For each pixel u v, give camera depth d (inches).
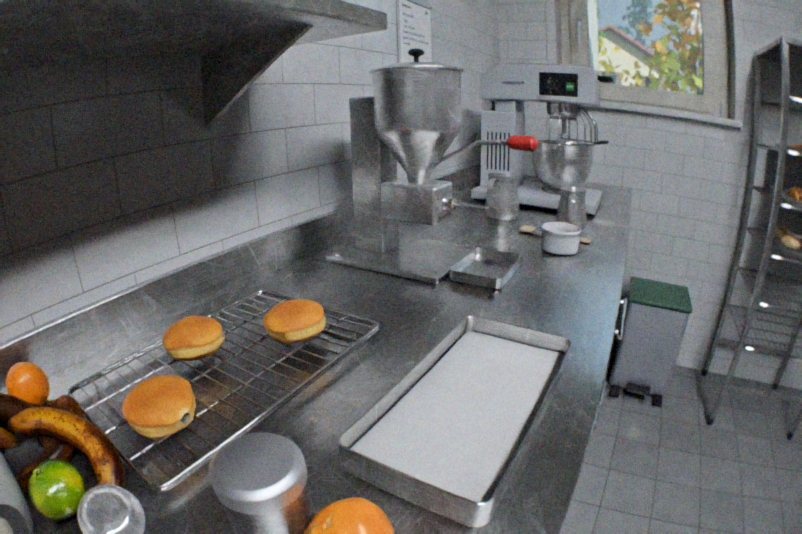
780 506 36.01
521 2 69.99
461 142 66.55
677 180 65.52
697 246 66.63
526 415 17.12
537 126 77.57
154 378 16.73
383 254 37.49
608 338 23.59
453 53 59.34
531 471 14.78
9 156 16.74
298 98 35.50
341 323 27.04
